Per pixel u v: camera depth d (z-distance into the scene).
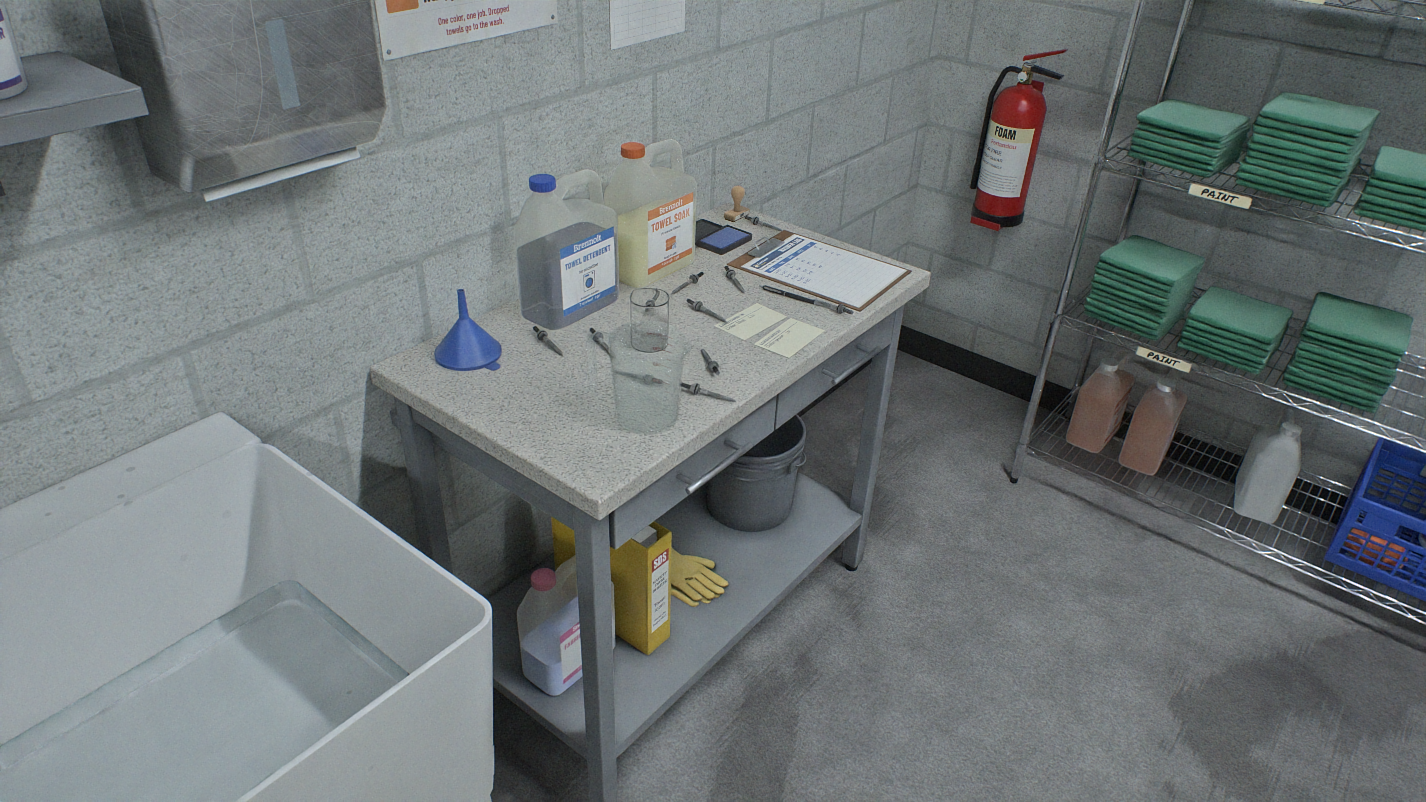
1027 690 2.225
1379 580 2.363
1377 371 2.155
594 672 1.660
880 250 3.115
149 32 1.098
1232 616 2.445
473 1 1.559
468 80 1.613
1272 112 2.081
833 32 2.424
